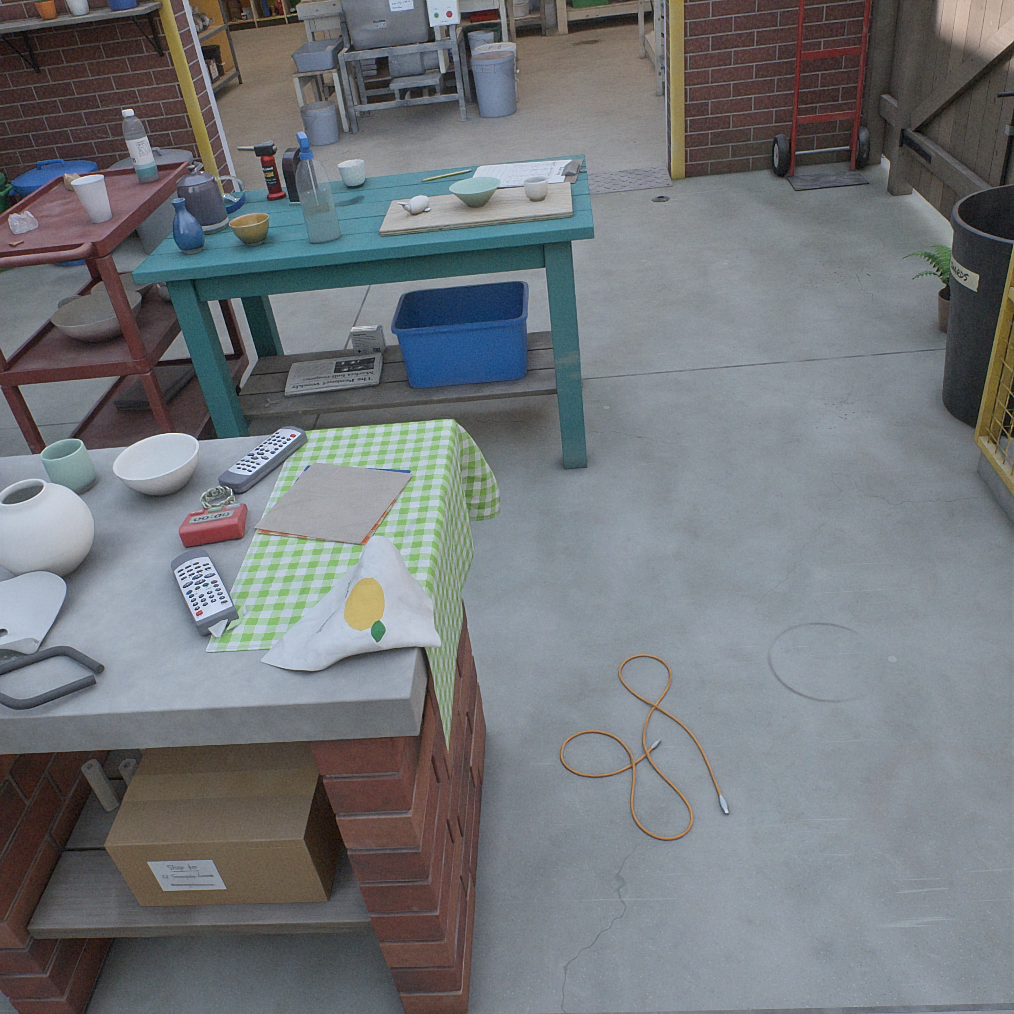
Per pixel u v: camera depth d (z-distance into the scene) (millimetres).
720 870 1656
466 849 1604
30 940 1444
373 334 2984
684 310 3567
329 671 1093
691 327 3441
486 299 2898
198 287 2487
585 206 2417
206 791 1398
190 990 1587
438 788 1406
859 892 1591
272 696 1071
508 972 1550
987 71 3366
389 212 2514
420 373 2763
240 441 1569
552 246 2369
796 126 4544
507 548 2488
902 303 3403
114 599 1254
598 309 3666
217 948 1645
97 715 1083
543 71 7606
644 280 3848
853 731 1868
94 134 4875
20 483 1281
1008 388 2348
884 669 1991
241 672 1109
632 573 2345
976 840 1643
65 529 1254
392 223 2435
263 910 1404
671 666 2071
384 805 1177
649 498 2598
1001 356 2296
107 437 2945
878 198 4318
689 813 1759
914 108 4093
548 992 1515
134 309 2690
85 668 1147
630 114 6122
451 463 1451
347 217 2575
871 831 1683
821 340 3241
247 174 6011
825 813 1724
